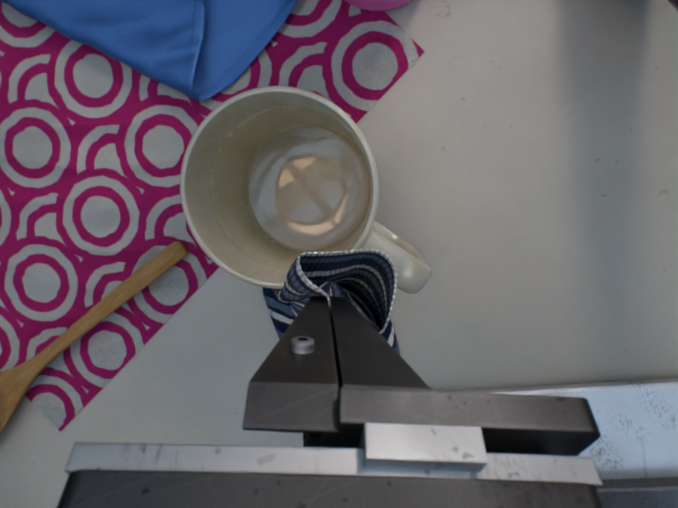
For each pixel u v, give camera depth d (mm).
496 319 297
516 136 286
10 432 344
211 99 305
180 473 88
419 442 91
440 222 295
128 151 315
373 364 116
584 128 281
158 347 325
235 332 318
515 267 293
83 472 88
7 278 333
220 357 321
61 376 335
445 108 289
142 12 300
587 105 280
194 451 92
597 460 288
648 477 285
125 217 319
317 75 296
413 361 305
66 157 320
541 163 285
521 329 295
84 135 317
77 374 333
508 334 297
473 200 292
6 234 330
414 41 287
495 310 296
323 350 125
